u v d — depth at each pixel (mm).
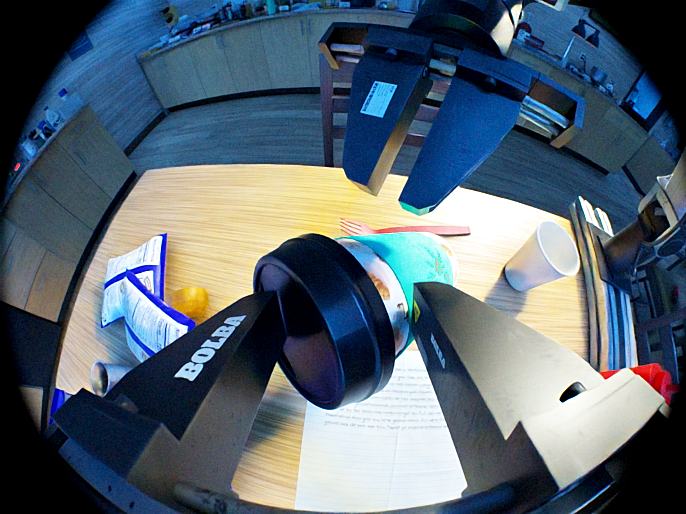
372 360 75
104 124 1250
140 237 311
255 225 316
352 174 95
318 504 160
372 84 87
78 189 897
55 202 715
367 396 85
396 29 78
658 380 61
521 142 1741
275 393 219
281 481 172
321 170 367
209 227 316
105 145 1033
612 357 178
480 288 275
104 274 276
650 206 149
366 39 79
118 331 235
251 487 165
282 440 195
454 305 71
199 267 286
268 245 301
